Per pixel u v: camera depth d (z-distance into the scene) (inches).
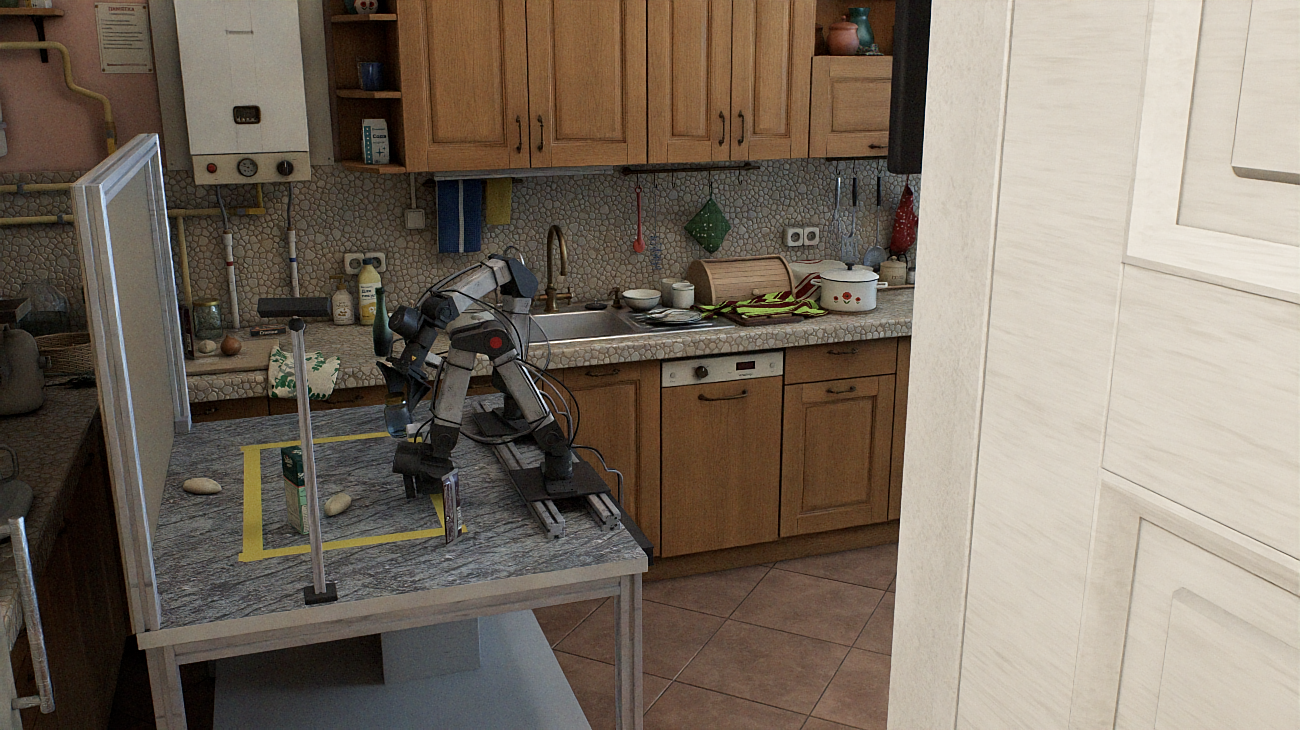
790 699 127.73
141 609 79.66
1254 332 21.01
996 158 30.30
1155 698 24.96
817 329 150.55
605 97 144.83
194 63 132.75
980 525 29.55
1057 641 27.12
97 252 73.15
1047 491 26.93
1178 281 22.59
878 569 159.53
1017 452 27.84
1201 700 23.42
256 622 82.62
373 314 151.05
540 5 139.15
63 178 138.68
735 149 152.39
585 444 145.57
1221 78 21.72
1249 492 21.47
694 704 126.82
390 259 154.30
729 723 123.22
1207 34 21.92
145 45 138.26
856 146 158.20
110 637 121.62
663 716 124.55
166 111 140.39
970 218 31.65
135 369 93.73
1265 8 20.38
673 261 167.98
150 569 79.12
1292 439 20.46
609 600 150.81
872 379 157.27
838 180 170.47
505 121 141.59
